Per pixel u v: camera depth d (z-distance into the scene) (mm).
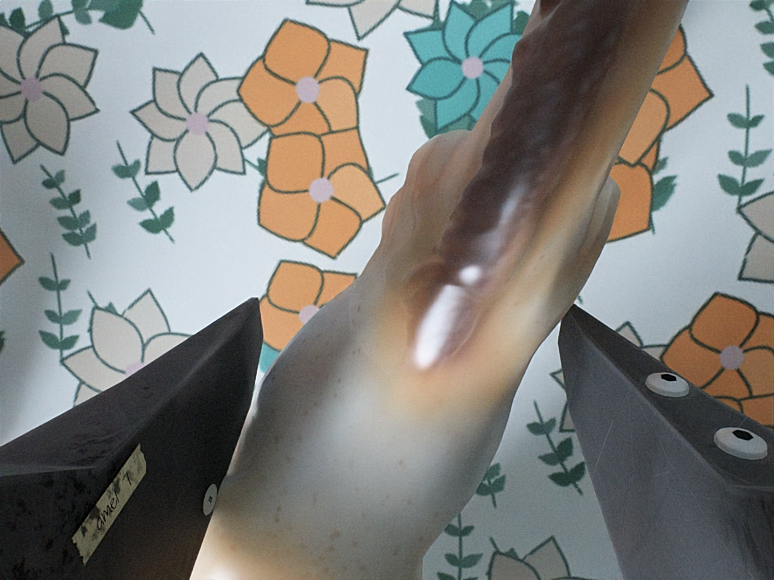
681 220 216
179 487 95
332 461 107
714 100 210
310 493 106
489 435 115
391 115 216
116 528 79
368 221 222
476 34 211
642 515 92
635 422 92
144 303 231
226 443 111
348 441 107
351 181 220
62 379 237
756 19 206
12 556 61
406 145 218
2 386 239
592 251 109
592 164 82
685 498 80
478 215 85
